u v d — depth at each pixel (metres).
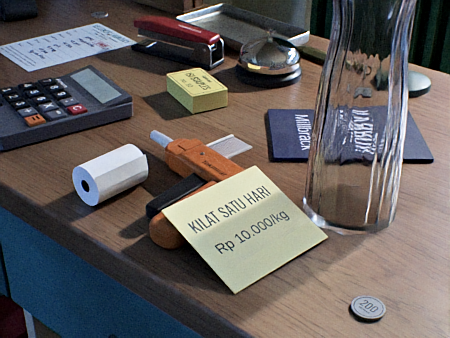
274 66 0.843
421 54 2.224
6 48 0.951
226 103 0.803
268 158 0.705
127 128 0.756
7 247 0.743
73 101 0.761
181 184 0.624
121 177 0.622
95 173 0.608
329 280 0.543
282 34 1.005
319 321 0.504
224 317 0.506
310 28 2.390
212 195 0.591
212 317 0.511
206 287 0.534
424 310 0.515
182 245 0.574
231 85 0.857
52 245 0.672
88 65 0.839
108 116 0.759
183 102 0.802
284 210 0.596
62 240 0.619
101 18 1.064
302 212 0.599
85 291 0.663
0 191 0.665
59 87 0.792
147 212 0.598
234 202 0.591
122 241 0.583
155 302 0.555
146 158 0.701
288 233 0.579
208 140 0.736
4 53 0.936
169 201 0.602
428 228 0.604
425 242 0.587
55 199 0.636
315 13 2.352
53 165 0.687
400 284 0.540
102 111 0.752
